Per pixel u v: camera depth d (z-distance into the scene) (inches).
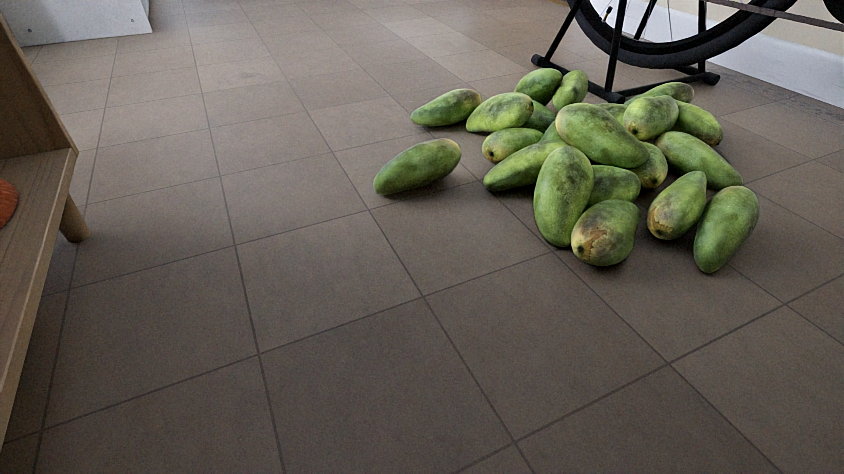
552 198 22.72
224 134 32.66
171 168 28.95
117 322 19.17
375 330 18.91
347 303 20.07
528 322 19.28
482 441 15.27
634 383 17.02
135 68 43.21
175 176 28.21
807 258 22.56
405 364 17.62
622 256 21.01
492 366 17.57
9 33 18.61
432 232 24.01
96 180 27.80
